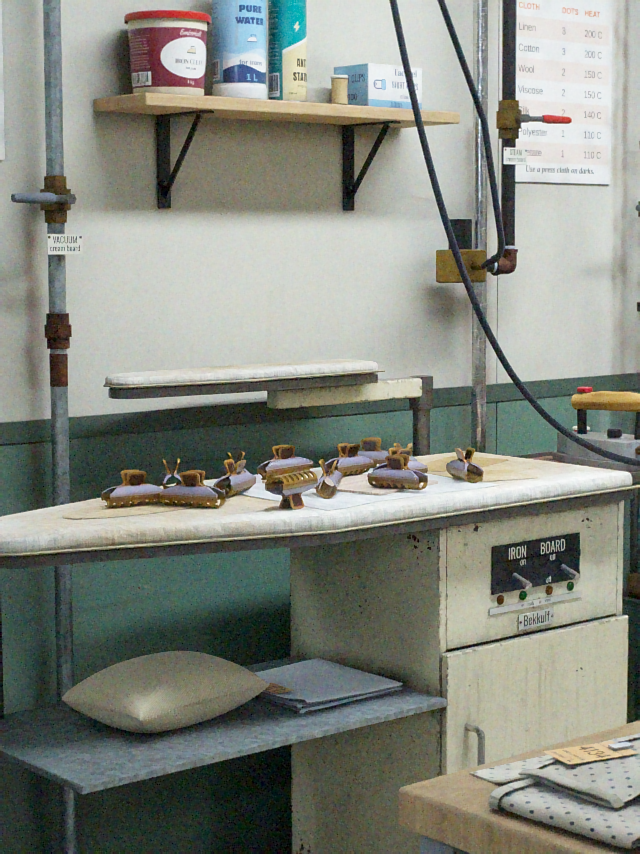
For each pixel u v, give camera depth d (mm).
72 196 2548
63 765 2223
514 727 2647
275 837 3029
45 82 2557
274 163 2908
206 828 2928
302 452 2999
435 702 2527
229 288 2868
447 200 3175
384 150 3065
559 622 2719
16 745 2312
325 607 2753
